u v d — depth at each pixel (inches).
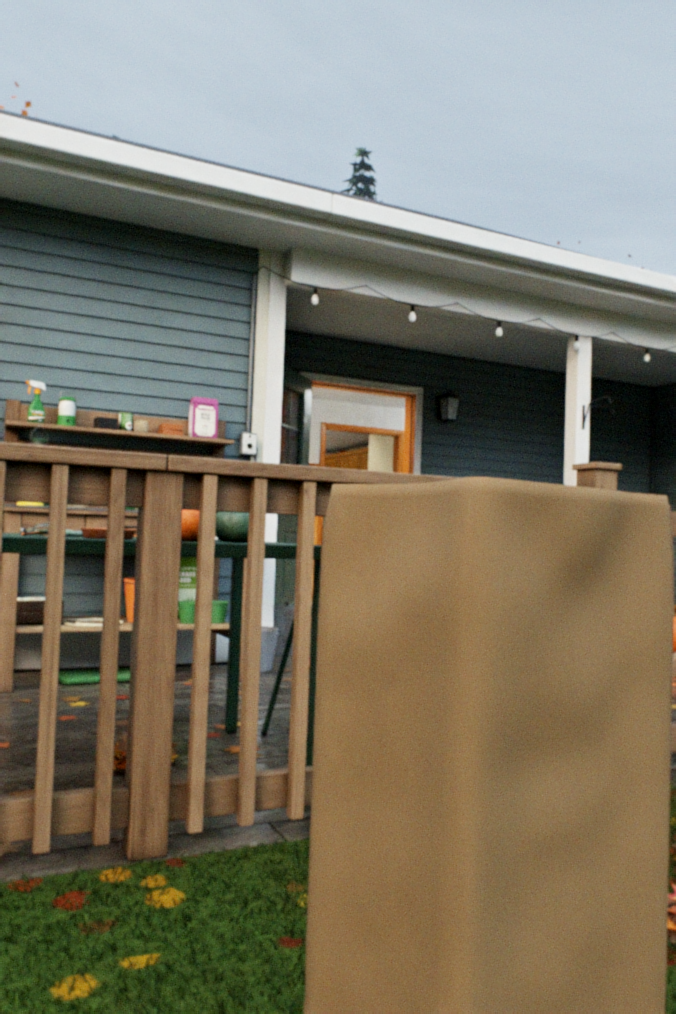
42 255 167.81
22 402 165.54
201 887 65.75
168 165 156.79
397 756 40.40
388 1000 39.82
